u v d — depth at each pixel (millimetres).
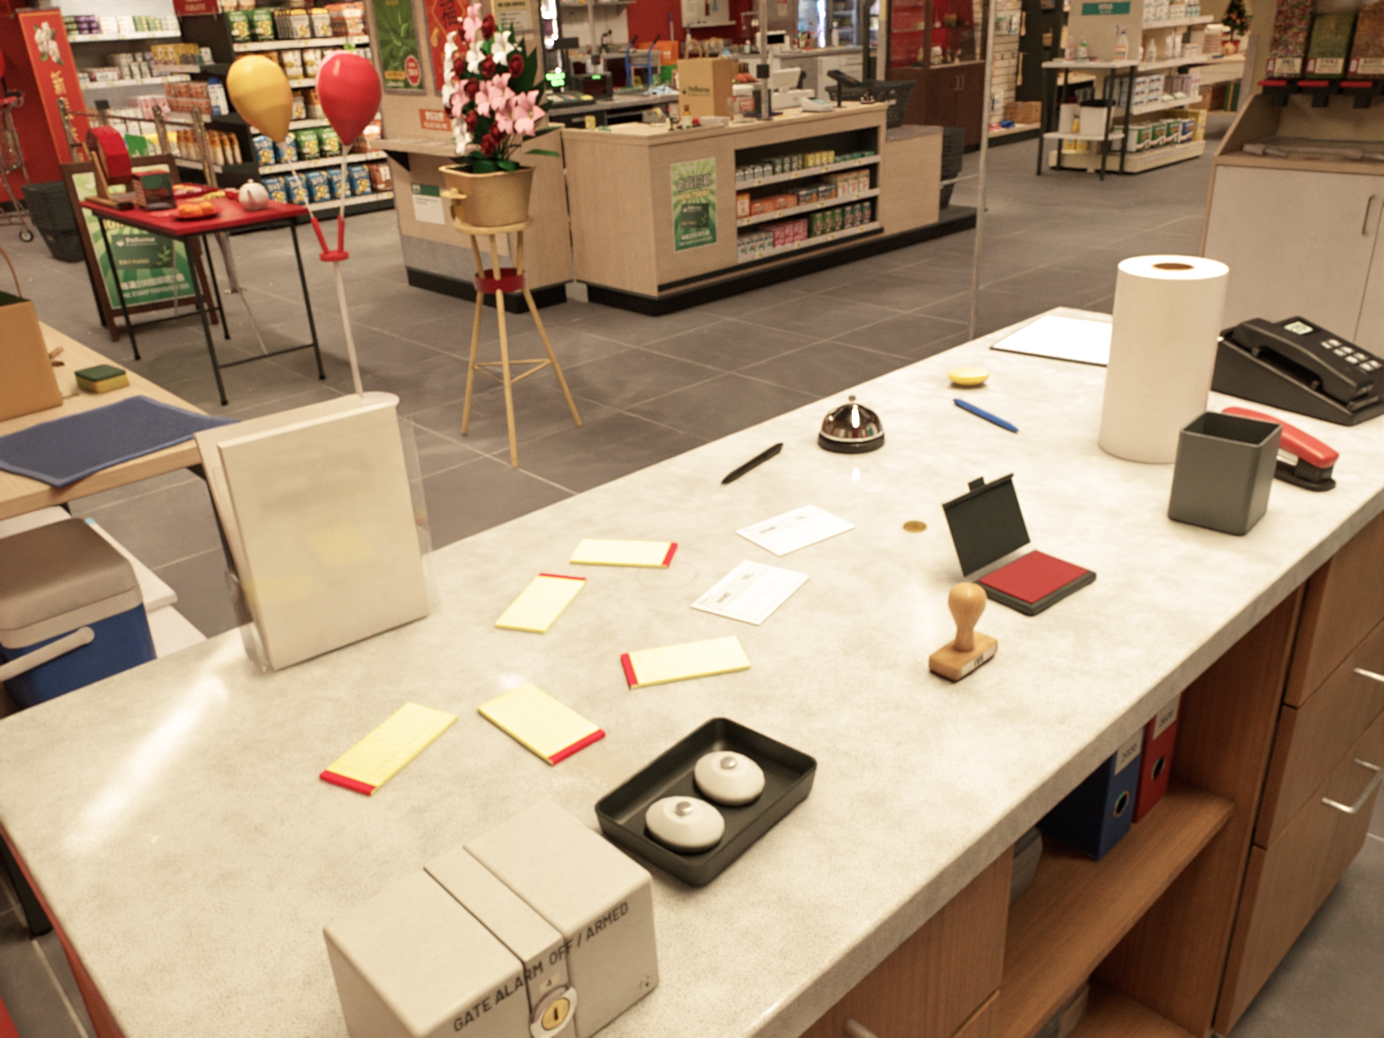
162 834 791
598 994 610
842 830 762
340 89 3827
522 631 1025
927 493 1263
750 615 1027
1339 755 1510
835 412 1392
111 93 10109
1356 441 1342
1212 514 1138
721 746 846
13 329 2007
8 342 2007
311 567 966
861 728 866
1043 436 1404
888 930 698
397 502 997
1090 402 1509
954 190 8668
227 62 8049
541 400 4501
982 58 10245
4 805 829
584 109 7032
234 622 2951
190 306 6296
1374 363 1480
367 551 994
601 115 7140
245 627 1056
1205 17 9119
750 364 4811
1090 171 9160
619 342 5222
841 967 668
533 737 867
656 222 5365
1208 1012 1497
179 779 847
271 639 965
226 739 892
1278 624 1249
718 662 954
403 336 5495
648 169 5251
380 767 843
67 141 7946
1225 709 1331
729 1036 615
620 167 5392
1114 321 1296
